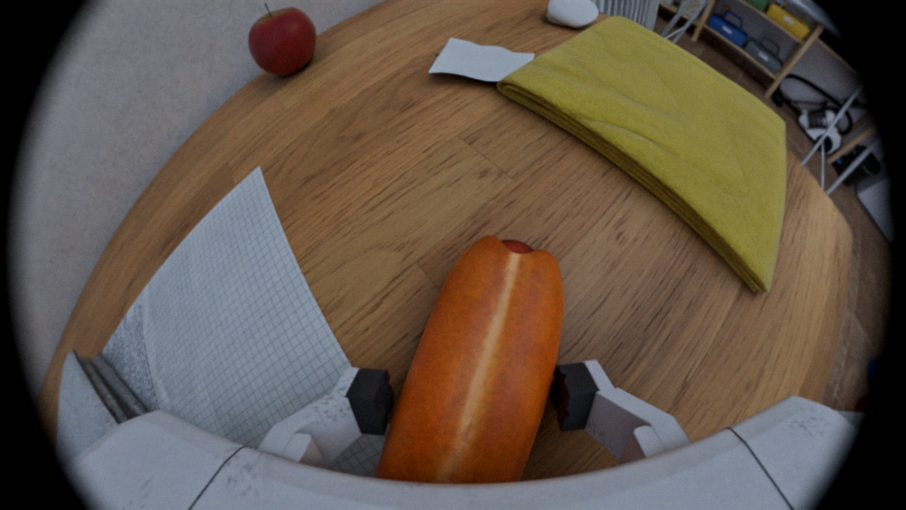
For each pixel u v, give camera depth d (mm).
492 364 76
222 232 144
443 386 74
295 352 113
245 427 102
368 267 124
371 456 95
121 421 78
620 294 107
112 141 137
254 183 153
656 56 150
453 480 64
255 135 173
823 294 82
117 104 122
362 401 75
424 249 124
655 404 88
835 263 85
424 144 145
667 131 119
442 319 85
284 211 142
